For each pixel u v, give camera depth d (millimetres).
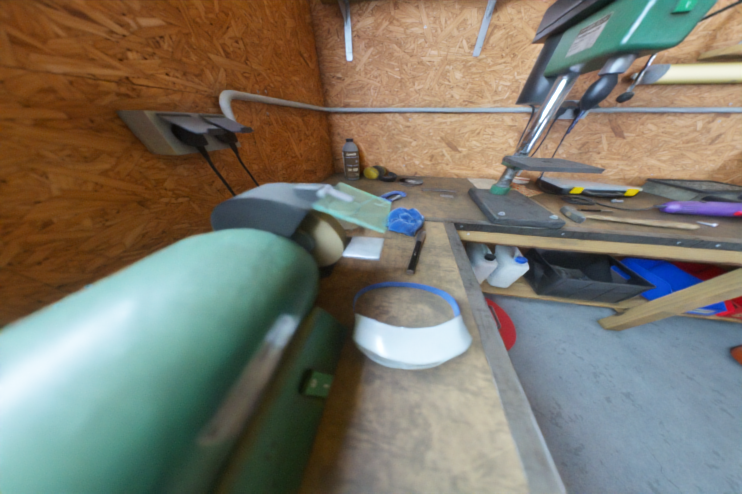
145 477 66
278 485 143
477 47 693
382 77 800
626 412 745
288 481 151
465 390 219
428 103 843
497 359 247
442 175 1084
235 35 428
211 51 384
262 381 112
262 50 506
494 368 238
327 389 196
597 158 904
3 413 58
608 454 650
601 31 364
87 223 262
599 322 1073
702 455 650
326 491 158
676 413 744
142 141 300
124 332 82
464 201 751
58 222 239
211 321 99
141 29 285
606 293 924
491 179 1039
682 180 855
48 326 80
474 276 381
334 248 244
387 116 905
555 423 716
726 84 673
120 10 263
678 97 715
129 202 299
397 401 210
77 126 242
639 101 738
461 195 814
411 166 1072
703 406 763
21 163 211
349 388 220
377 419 197
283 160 660
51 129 225
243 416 100
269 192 189
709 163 853
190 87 357
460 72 753
